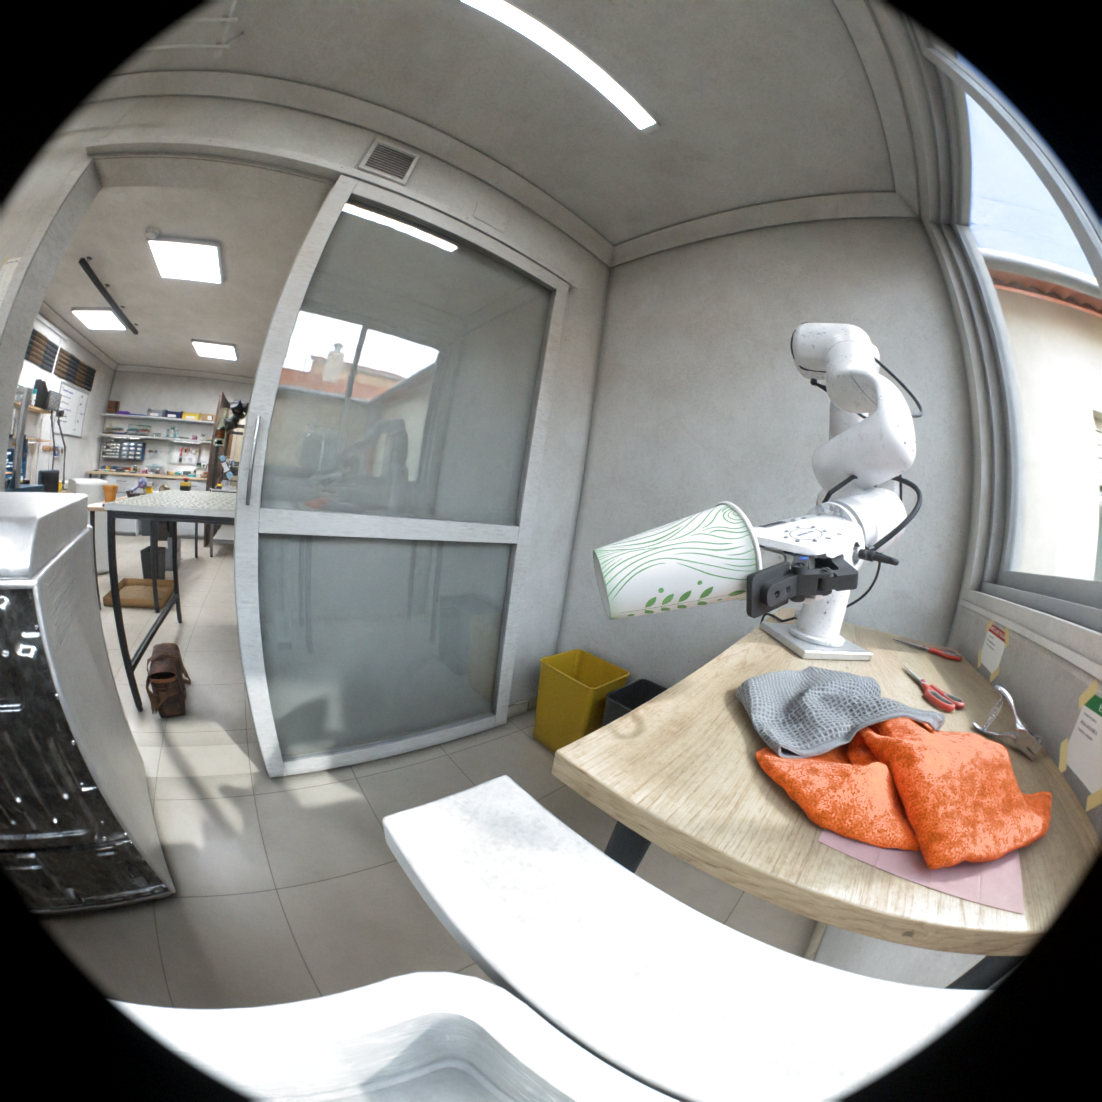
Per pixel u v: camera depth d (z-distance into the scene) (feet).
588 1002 0.195
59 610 0.745
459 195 3.238
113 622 3.795
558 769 0.842
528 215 3.994
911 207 1.491
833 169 1.783
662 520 4.655
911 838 0.325
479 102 2.029
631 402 5.049
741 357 3.791
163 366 9.548
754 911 1.798
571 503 5.614
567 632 5.805
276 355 2.416
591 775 0.765
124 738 1.431
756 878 0.424
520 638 5.352
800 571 0.697
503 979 0.236
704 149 2.365
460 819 0.565
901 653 1.713
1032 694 0.501
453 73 1.518
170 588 6.083
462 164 3.030
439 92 1.796
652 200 3.600
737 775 0.750
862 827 0.418
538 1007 0.187
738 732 0.969
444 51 1.162
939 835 0.257
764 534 0.921
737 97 1.388
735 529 0.746
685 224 3.914
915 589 2.335
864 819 0.430
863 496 0.940
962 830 0.219
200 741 2.716
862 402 1.140
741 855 0.474
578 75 1.582
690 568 0.743
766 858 0.450
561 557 5.663
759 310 3.534
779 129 1.602
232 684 4.140
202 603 6.396
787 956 0.205
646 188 3.374
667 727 1.006
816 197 2.366
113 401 7.829
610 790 0.717
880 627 2.591
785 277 3.191
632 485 5.020
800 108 1.161
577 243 4.721
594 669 5.193
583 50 1.207
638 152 2.709
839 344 1.207
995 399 1.346
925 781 0.395
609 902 0.394
